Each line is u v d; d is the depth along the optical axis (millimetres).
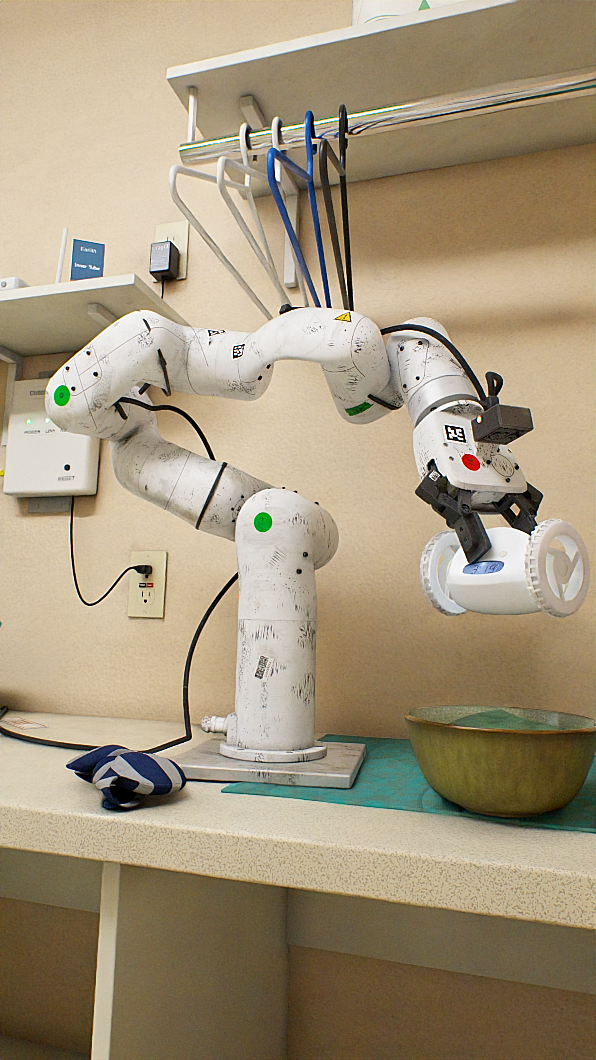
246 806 648
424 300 1163
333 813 631
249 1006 914
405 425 1142
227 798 675
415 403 766
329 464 1171
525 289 1117
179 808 635
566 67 968
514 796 594
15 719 1154
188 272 1303
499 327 1120
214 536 1213
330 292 1214
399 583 1109
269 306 1244
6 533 1339
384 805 654
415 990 1020
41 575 1303
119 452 961
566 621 1030
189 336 885
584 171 1116
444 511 683
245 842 565
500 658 1050
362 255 1206
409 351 789
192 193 1325
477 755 596
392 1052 1017
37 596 1300
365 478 1149
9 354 1345
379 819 616
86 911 1184
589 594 1026
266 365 809
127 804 621
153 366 842
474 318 1134
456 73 983
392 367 817
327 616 1135
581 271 1095
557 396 1079
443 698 1065
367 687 1101
